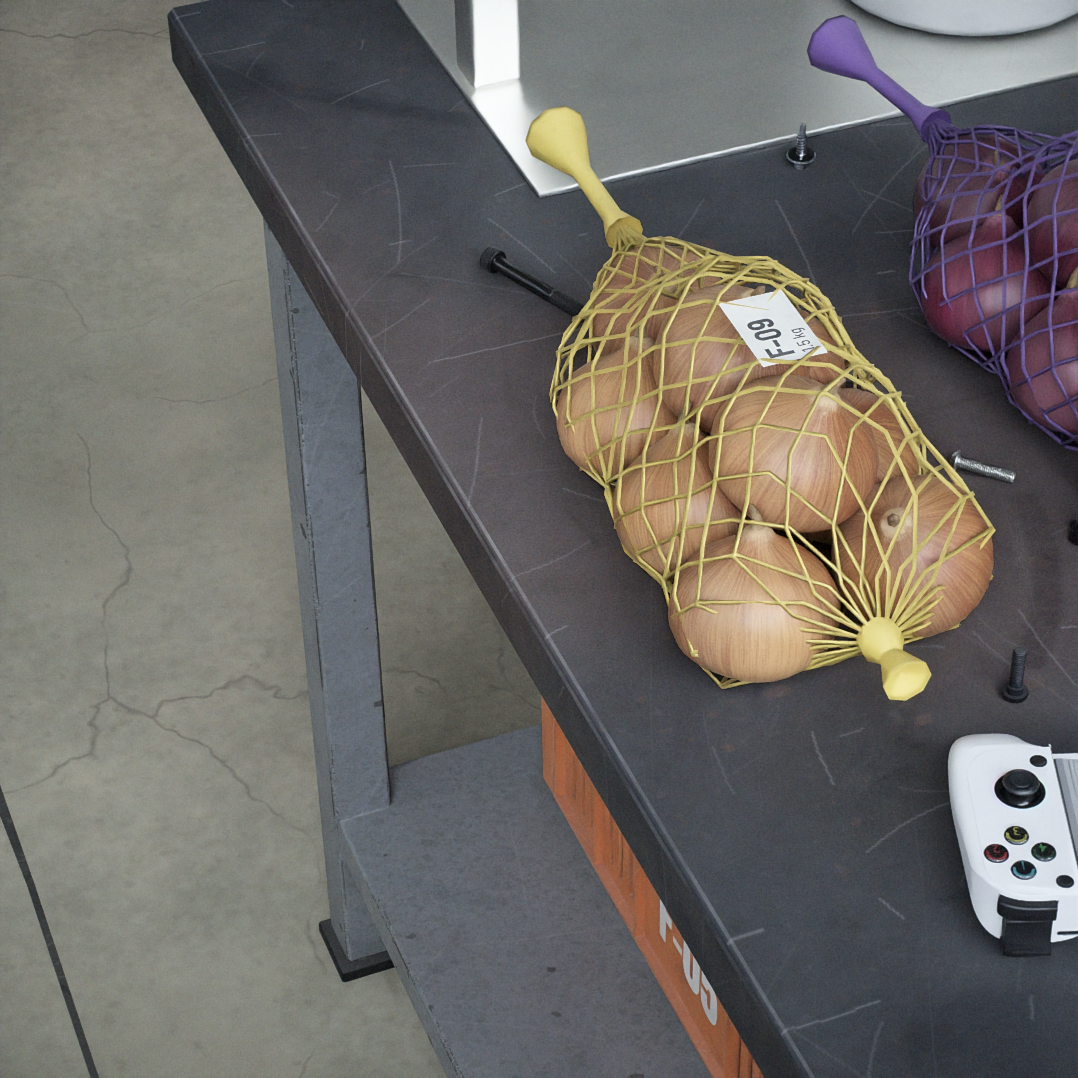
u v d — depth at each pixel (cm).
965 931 108.4
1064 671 119.9
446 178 151.3
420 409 135.2
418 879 199.5
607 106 156.1
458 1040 188.0
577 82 158.2
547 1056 186.8
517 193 150.0
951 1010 105.3
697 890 110.5
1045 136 139.8
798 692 119.2
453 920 196.4
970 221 139.2
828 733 117.2
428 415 134.8
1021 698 118.2
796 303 133.1
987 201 138.8
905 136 153.9
